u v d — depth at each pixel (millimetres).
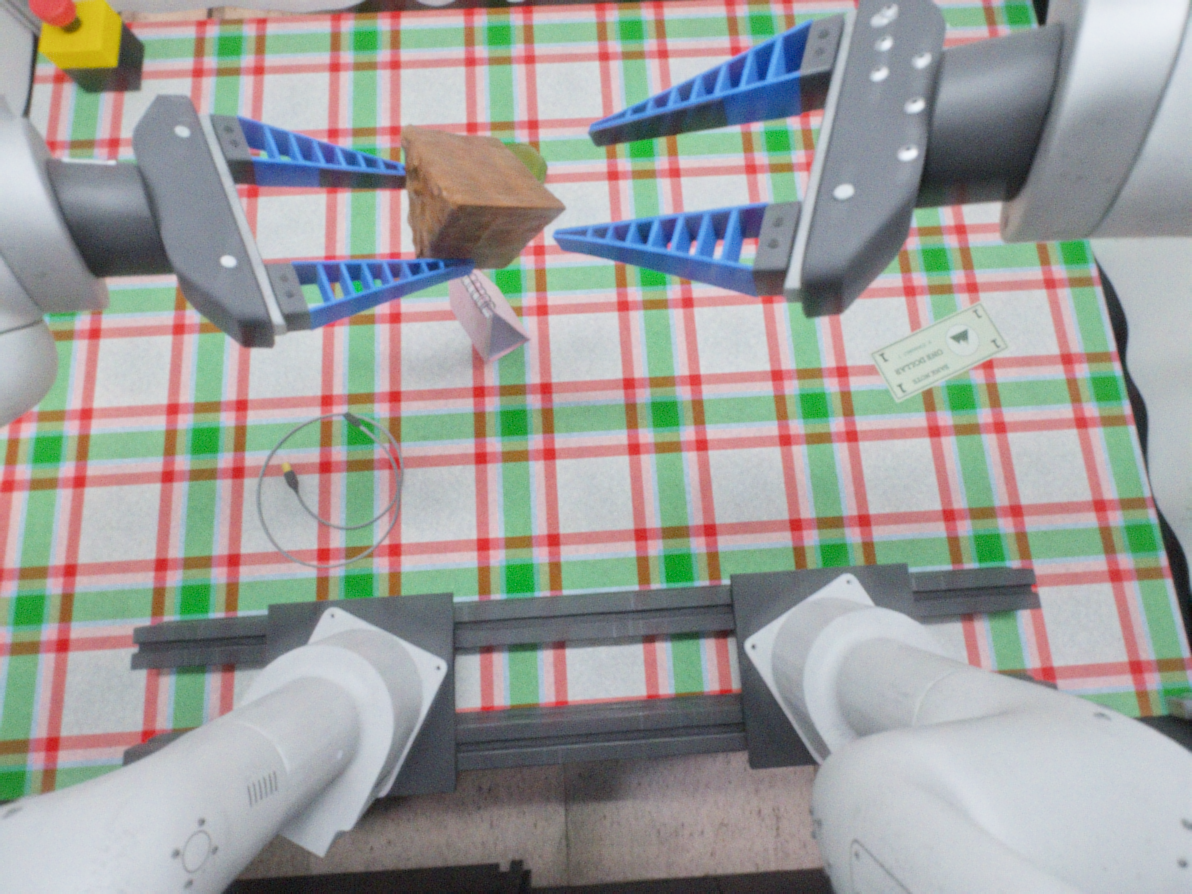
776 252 178
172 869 200
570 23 623
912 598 470
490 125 598
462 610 469
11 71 581
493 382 547
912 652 338
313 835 364
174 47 610
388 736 376
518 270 569
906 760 203
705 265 195
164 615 503
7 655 495
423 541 518
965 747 211
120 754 482
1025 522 530
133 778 218
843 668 375
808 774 1167
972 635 510
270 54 610
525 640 465
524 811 1147
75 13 536
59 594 505
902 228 168
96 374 542
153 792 214
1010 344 562
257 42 612
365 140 593
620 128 245
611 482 531
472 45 616
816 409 547
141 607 504
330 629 454
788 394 549
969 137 154
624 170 591
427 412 540
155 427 534
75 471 525
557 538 521
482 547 518
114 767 480
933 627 511
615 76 611
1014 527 529
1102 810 187
